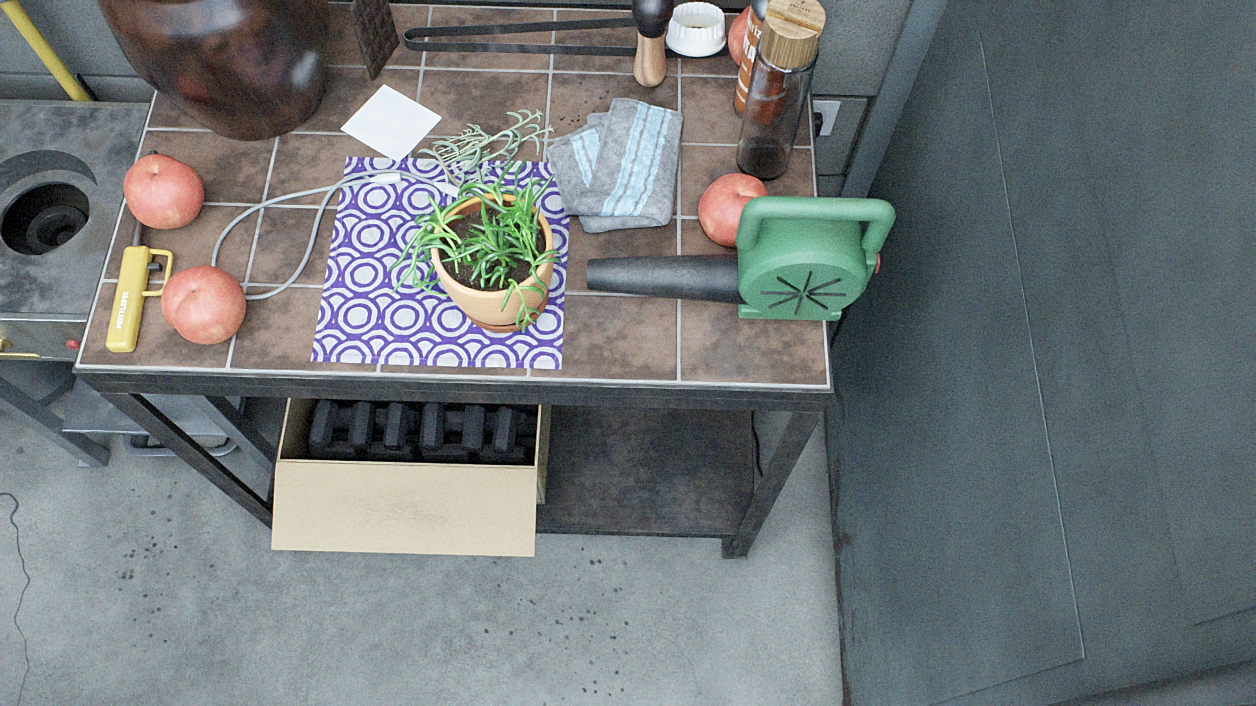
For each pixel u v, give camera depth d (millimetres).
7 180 1363
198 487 1793
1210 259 635
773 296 1016
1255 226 590
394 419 1504
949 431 1135
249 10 978
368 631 1688
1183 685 562
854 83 1410
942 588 1144
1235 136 612
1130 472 731
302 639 1681
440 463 1452
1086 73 816
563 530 1610
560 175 1144
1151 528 700
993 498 995
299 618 1696
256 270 1096
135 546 1745
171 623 1689
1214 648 622
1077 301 825
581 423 1685
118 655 1666
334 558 1741
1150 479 703
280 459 1452
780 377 1049
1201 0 653
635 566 1742
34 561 1732
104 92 1471
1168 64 691
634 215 1099
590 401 1086
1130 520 729
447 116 1191
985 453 1020
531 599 1715
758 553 1755
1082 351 814
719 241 1083
